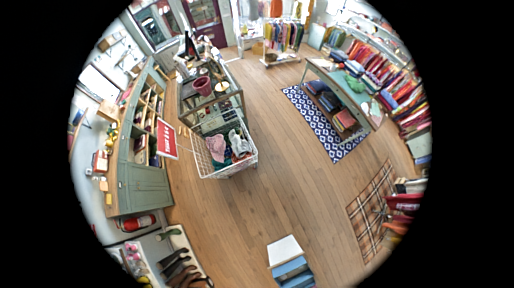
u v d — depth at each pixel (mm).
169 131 541
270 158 1475
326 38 2072
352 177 1240
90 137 513
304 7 2061
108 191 507
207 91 723
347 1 939
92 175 449
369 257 621
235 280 805
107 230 353
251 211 1225
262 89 1982
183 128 1775
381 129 1476
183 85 864
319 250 903
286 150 1500
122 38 842
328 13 1644
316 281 469
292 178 1347
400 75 904
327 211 1116
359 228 906
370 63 1397
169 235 948
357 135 1015
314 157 1426
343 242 880
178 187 1384
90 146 499
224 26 2266
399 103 1134
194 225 1164
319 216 1106
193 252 977
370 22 902
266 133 1621
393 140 1344
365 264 581
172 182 1415
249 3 1613
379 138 1410
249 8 1754
